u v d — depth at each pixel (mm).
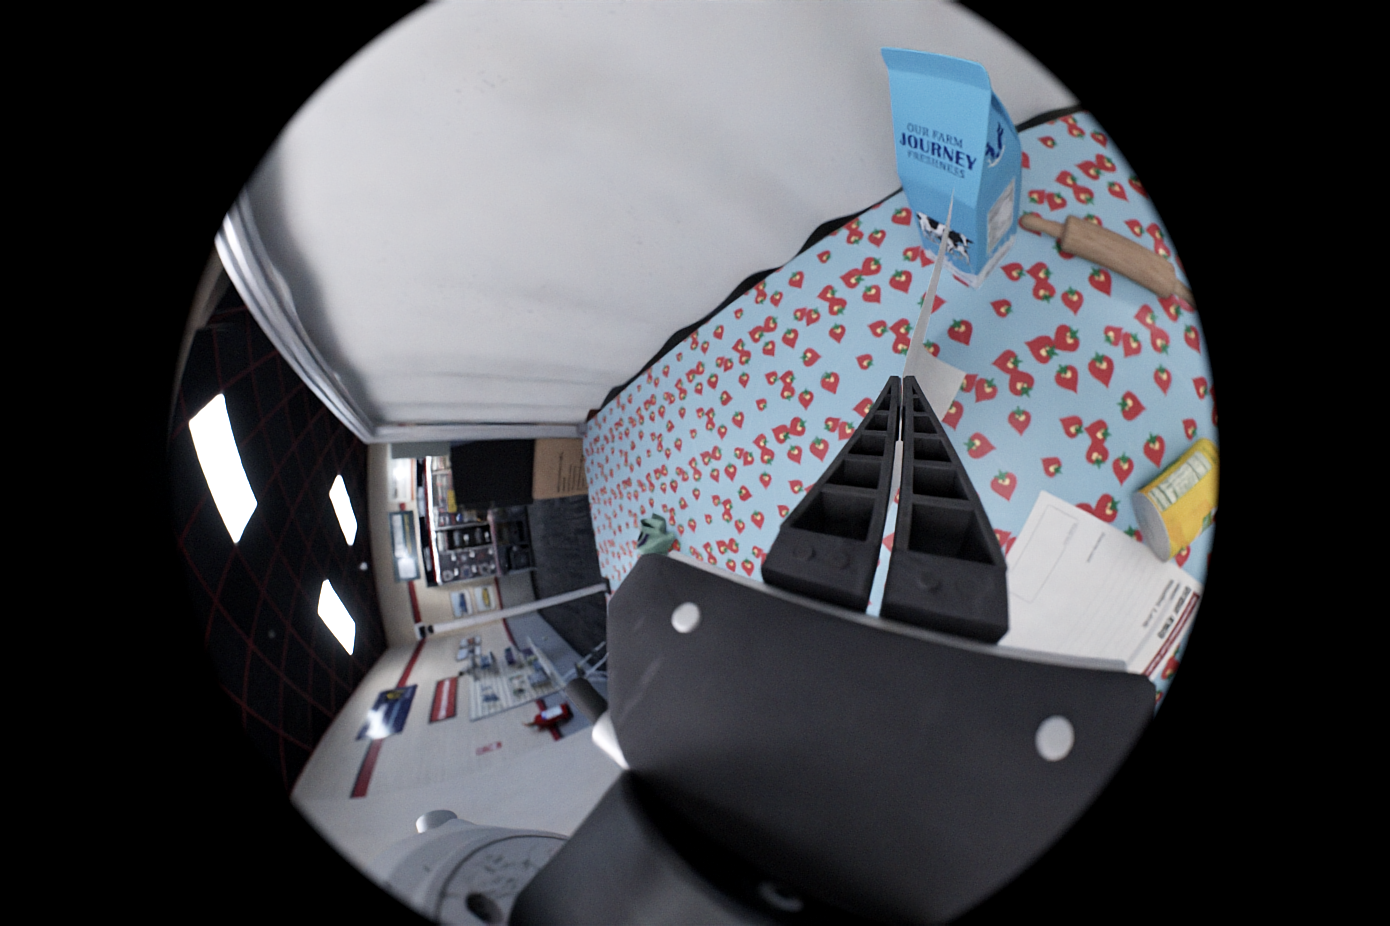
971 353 255
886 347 332
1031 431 213
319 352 313
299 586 1754
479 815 1084
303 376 284
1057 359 183
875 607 353
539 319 494
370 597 3830
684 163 249
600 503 1024
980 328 243
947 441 70
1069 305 161
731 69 150
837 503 73
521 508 6450
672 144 226
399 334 384
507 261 334
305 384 2167
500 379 682
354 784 835
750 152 253
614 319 563
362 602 3428
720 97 183
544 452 1319
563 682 3103
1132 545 119
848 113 184
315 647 1721
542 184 247
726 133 227
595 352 649
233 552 813
